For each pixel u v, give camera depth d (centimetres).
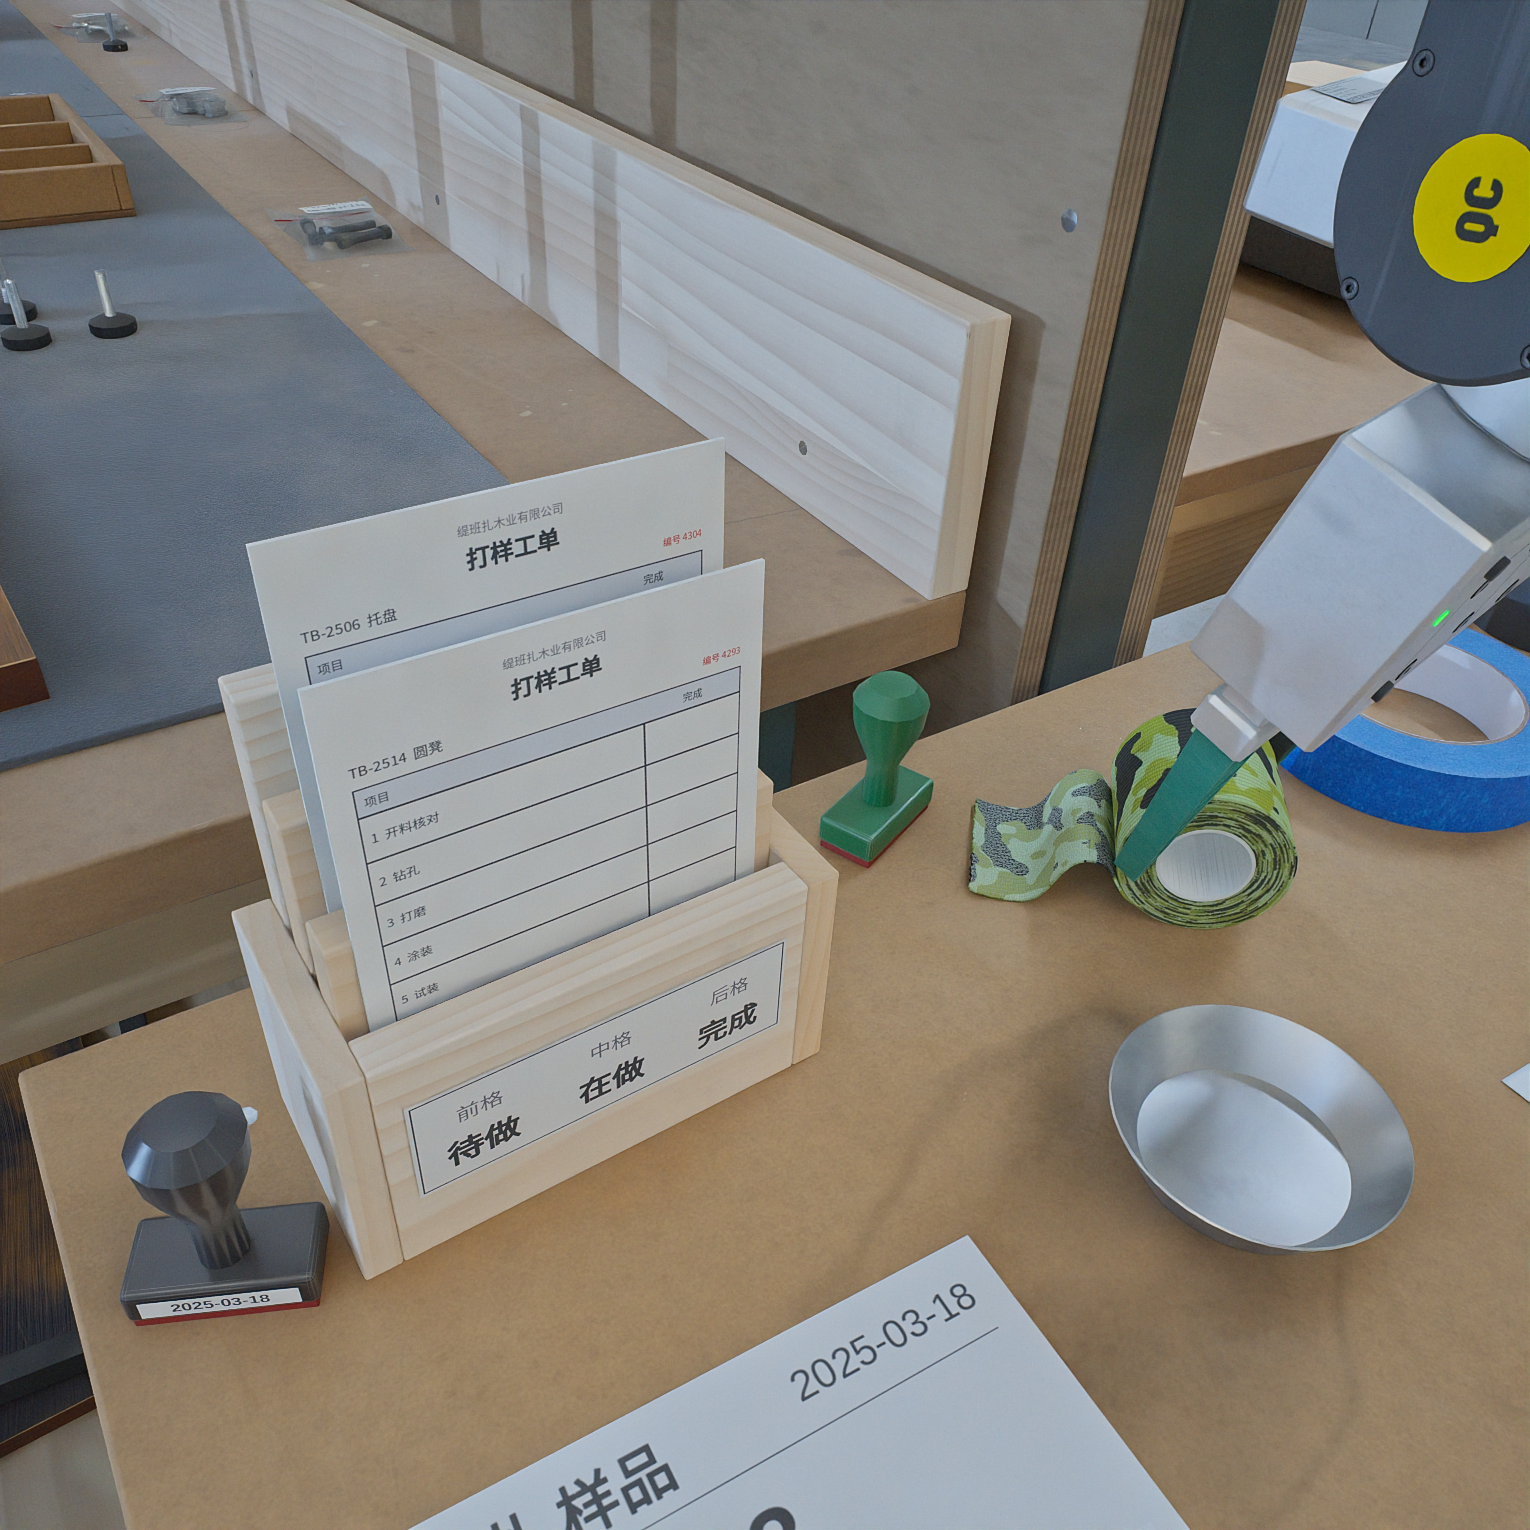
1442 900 45.4
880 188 55.4
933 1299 32.5
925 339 51.0
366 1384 30.2
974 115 49.6
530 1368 30.7
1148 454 53.8
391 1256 32.2
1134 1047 37.5
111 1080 36.6
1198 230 48.3
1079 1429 30.2
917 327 51.2
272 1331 31.1
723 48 62.0
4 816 42.1
